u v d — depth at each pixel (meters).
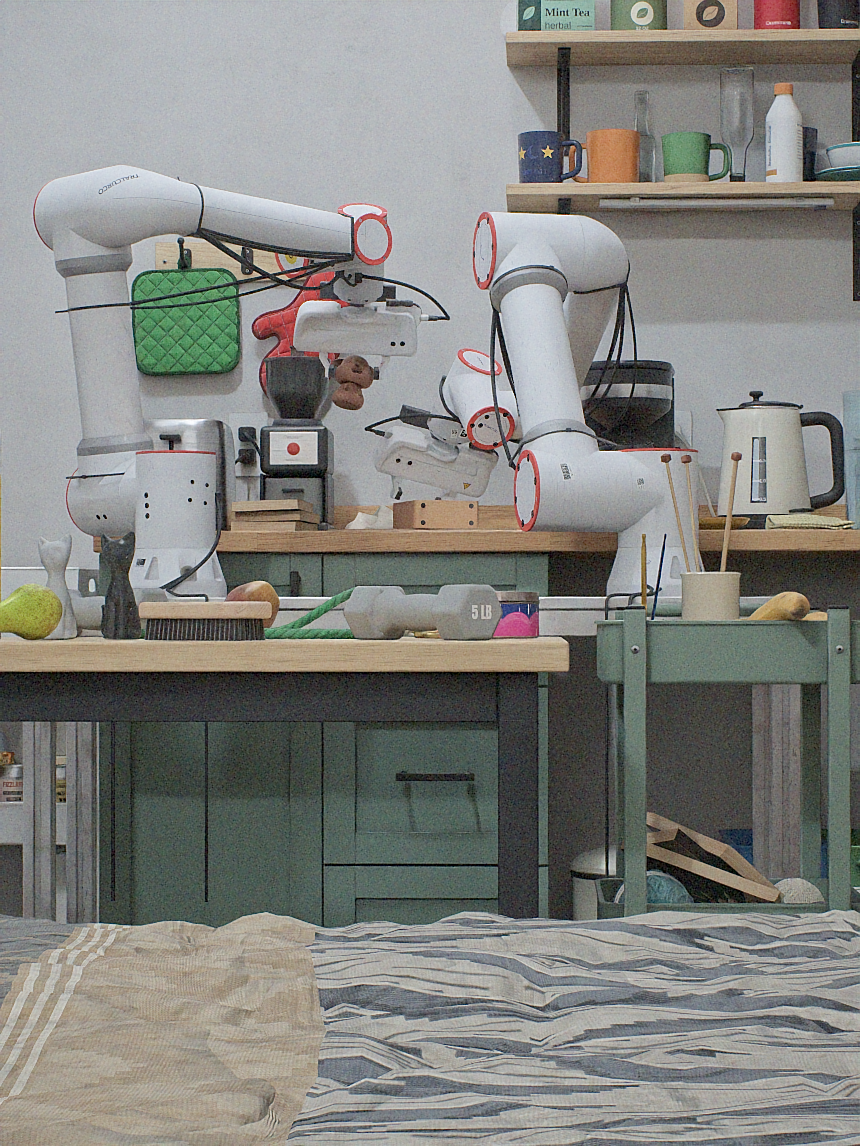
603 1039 0.847
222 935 1.109
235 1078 0.781
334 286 4.328
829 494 4.525
